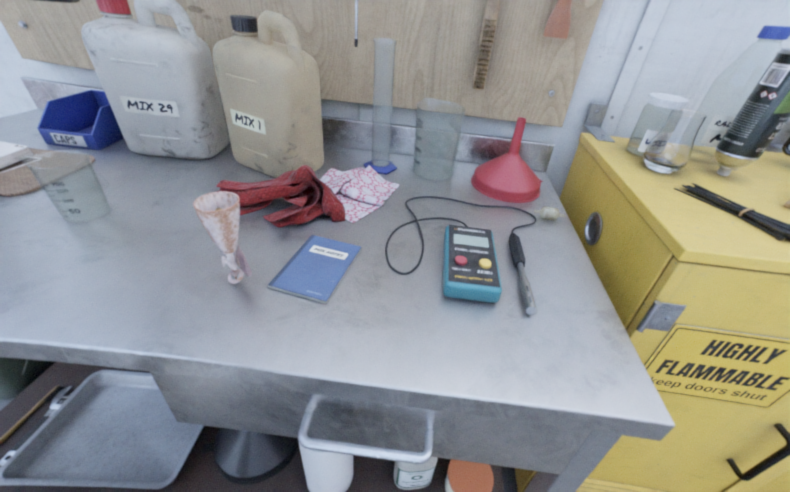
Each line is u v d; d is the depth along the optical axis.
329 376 0.400
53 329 0.419
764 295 0.513
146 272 0.504
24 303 0.446
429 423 0.453
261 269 0.530
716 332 0.558
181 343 0.417
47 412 0.920
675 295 0.527
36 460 0.844
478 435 0.460
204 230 0.594
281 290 0.495
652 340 0.584
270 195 0.637
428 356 0.433
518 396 0.400
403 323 0.471
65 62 0.916
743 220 0.562
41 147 0.775
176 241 0.564
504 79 0.843
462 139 0.886
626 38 0.810
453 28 0.793
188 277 0.503
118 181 0.694
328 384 0.403
